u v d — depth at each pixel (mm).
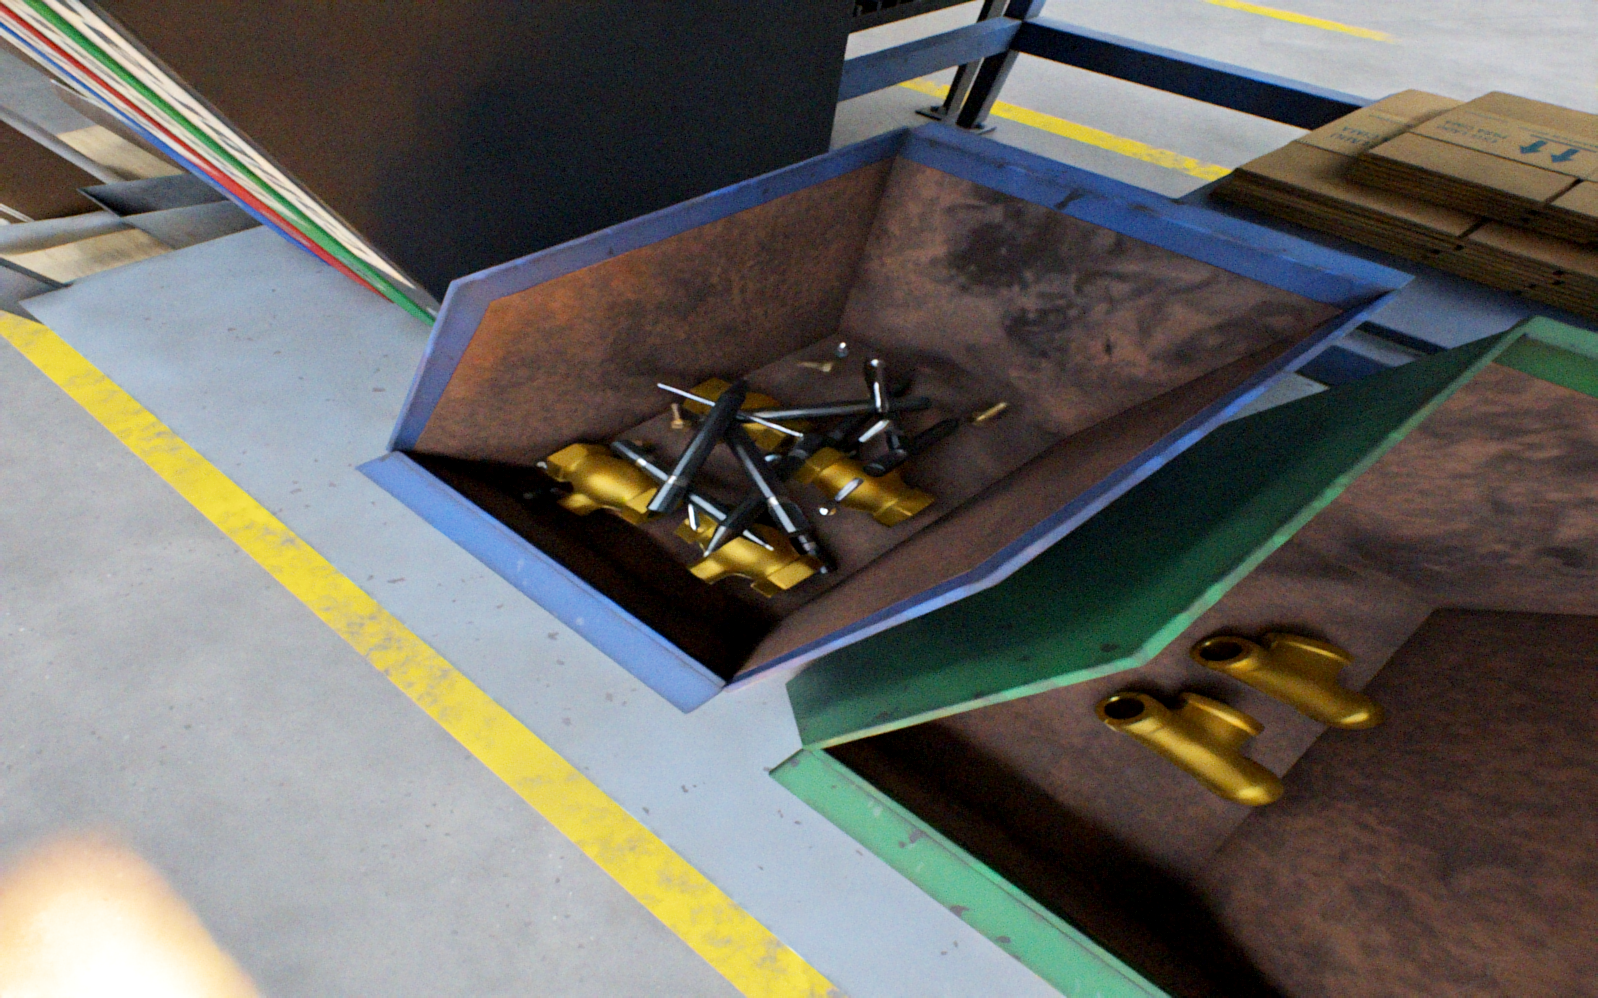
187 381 336
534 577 176
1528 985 130
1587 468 163
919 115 874
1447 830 170
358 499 295
